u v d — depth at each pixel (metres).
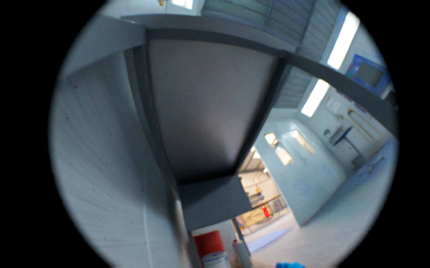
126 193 0.203
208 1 1.029
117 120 0.215
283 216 2.952
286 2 1.174
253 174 10.966
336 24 1.516
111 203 0.139
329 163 2.295
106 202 0.127
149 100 0.270
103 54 0.061
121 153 0.220
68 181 0.067
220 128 0.492
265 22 1.415
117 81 0.207
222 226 1.185
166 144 0.453
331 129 2.624
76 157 0.087
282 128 2.982
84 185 0.091
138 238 0.179
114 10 0.123
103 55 0.062
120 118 0.230
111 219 0.123
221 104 0.409
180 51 0.247
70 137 0.081
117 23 0.068
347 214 0.658
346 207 0.797
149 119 0.307
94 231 0.078
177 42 0.229
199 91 0.346
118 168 0.195
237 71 0.337
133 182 0.255
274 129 2.872
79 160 0.092
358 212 0.542
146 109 0.283
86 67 0.100
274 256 0.758
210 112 0.418
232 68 0.326
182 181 0.729
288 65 0.325
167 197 0.652
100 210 0.107
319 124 2.985
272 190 6.114
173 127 0.407
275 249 0.916
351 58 1.706
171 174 0.552
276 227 2.000
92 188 0.105
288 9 1.274
